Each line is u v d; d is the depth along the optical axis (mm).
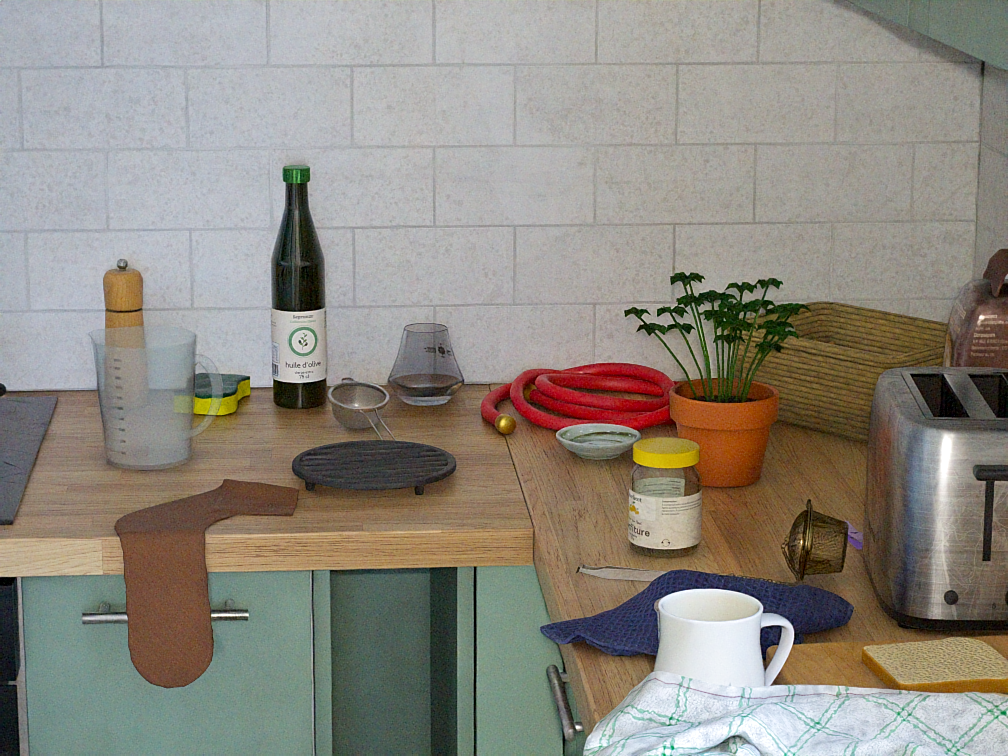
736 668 1987
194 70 3060
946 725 1942
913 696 1962
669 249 3160
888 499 2297
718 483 2730
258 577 2616
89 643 2617
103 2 3032
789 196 3157
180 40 3050
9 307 3110
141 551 2552
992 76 3099
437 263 3141
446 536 2581
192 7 3042
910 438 2254
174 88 3063
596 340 3180
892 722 1946
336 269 3132
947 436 2238
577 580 2423
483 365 3176
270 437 2930
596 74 3101
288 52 3064
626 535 2564
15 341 3120
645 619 2242
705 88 3116
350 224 3120
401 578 3218
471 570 2654
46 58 3042
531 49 3087
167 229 3104
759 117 3130
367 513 2636
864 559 2445
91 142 3070
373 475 2723
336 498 2689
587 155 3124
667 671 2000
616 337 3182
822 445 2904
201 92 3067
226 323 3137
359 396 3120
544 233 3143
